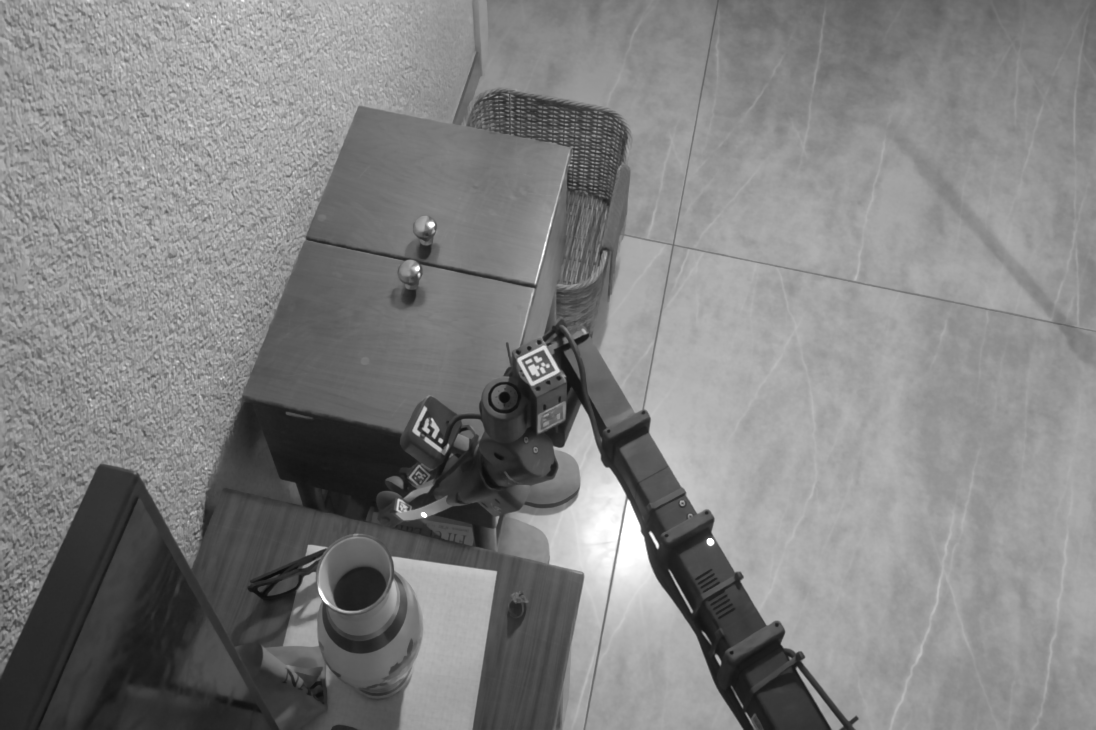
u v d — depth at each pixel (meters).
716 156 2.431
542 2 2.669
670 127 2.471
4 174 0.906
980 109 2.523
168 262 1.212
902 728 1.807
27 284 0.963
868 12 2.679
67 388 1.053
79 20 0.974
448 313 1.459
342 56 1.645
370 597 1.279
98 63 1.014
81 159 1.013
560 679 1.298
